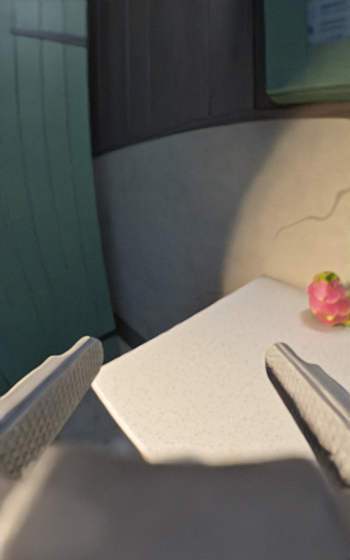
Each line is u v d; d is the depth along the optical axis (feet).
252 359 0.949
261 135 1.341
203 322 1.210
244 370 0.894
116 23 1.767
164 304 3.118
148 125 2.123
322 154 1.098
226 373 0.886
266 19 0.744
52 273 2.907
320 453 0.203
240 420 0.686
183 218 2.265
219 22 1.085
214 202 1.898
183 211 2.228
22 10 1.228
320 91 0.823
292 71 0.824
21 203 2.288
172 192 2.247
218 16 1.061
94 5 1.871
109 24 1.856
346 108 0.865
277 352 0.382
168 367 0.927
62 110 2.132
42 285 2.856
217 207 1.894
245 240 1.800
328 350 0.951
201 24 1.179
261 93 1.191
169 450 0.601
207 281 2.319
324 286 0.991
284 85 0.895
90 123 3.052
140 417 0.710
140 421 0.695
